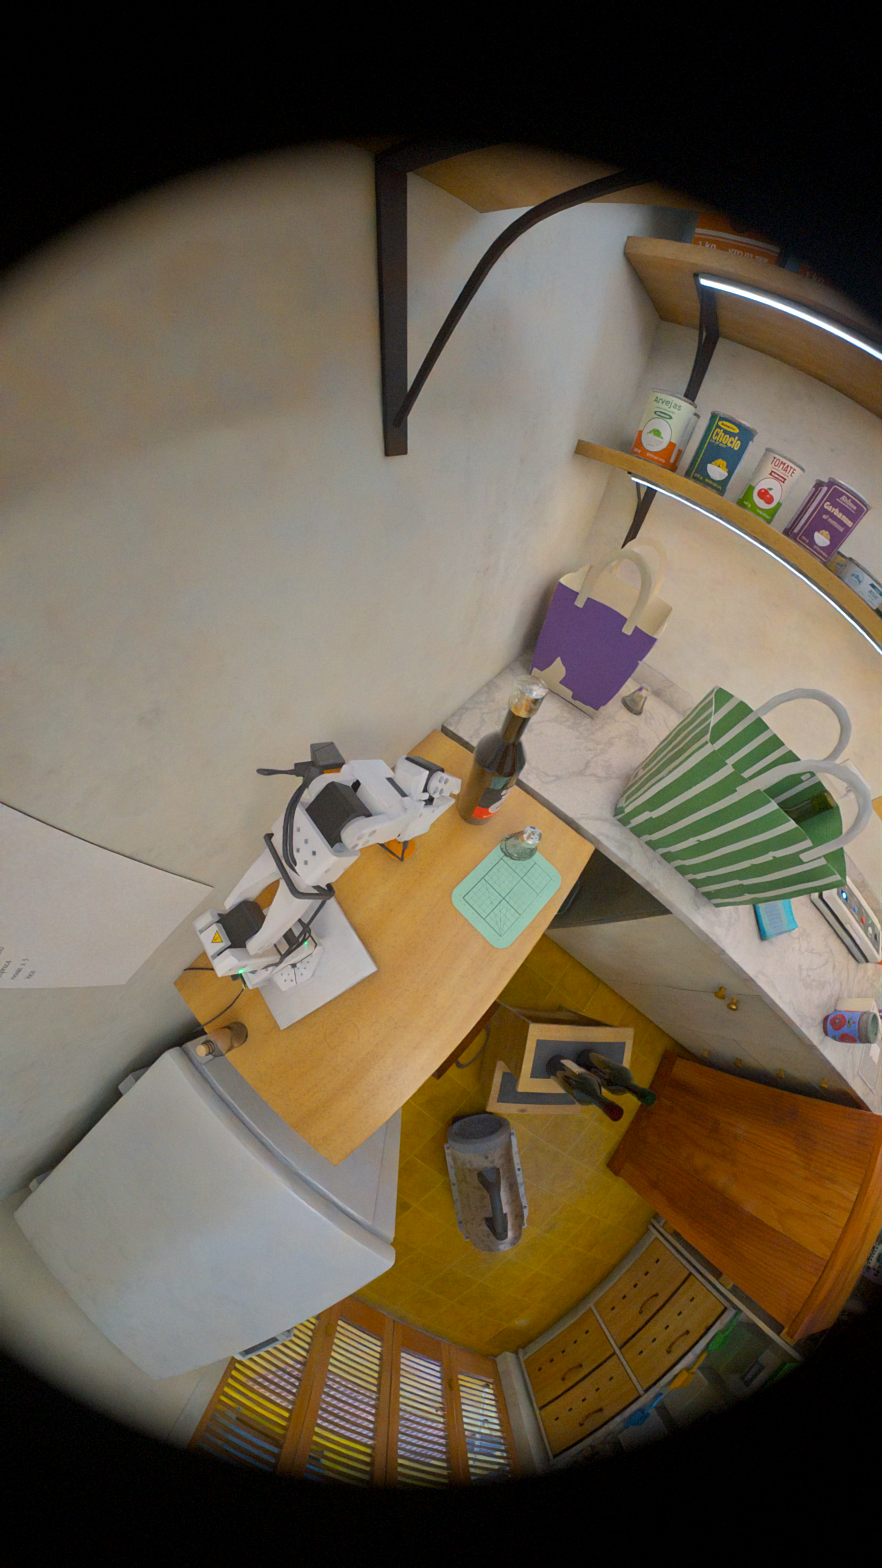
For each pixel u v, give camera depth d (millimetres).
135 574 114
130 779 191
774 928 422
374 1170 465
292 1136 426
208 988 406
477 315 81
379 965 436
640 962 761
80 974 224
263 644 219
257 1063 364
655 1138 724
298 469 134
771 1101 440
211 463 99
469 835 526
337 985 408
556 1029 727
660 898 495
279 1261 225
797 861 270
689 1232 318
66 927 190
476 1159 668
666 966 665
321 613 241
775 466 147
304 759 363
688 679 616
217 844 325
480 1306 474
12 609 71
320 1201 311
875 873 380
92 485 66
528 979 1203
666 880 492
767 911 441
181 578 137
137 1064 443
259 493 131
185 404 65
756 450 180
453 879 494
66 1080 258
